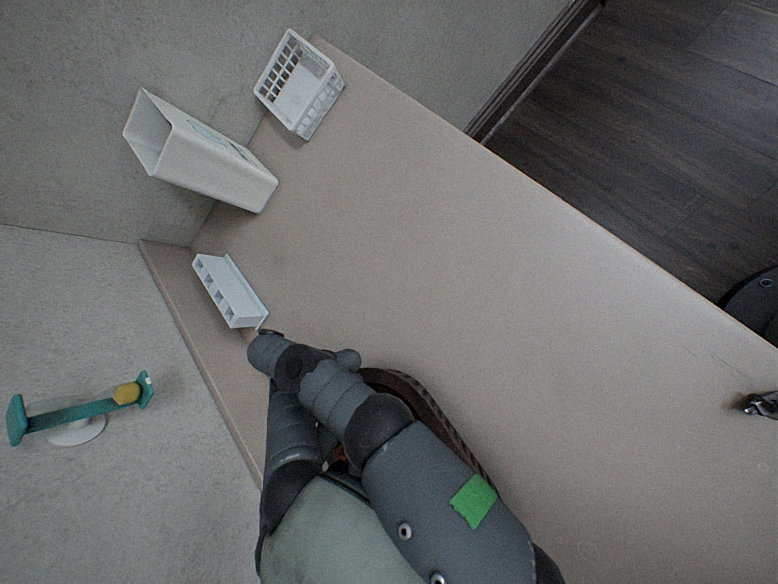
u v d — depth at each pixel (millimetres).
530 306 325
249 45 454
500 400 336
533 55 970
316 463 79
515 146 1137
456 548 50
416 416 372
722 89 866
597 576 287
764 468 238
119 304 446
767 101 821
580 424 299
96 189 458
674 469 264
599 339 294
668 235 914
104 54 361
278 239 517
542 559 55
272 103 529
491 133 1166
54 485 263
